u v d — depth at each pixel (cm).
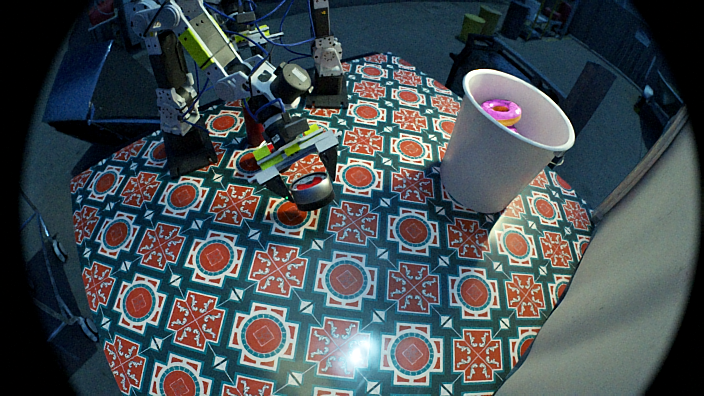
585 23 566.1
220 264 55.0
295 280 55.6
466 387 47.0
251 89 49.0
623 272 39.0
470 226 68.7
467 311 56.1
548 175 85.0
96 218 55.0
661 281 25.1
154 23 39.7
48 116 105.8
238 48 62.9
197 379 41.6
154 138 72.1
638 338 22.7
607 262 49.8
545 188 81.1
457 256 63.4
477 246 65.6
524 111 68.3
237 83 48.6
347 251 60.8
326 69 85.3
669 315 19.5
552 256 66.7
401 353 49.9
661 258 28.5
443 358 50.0
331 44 76.3
